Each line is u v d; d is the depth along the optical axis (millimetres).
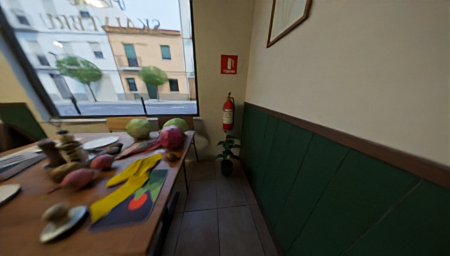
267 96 779
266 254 661
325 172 377
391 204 233
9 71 934
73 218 260
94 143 663
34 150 584
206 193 1062
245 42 1068
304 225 474
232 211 904
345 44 317
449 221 169
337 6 332
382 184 246
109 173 435
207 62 1099
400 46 220
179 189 1100
